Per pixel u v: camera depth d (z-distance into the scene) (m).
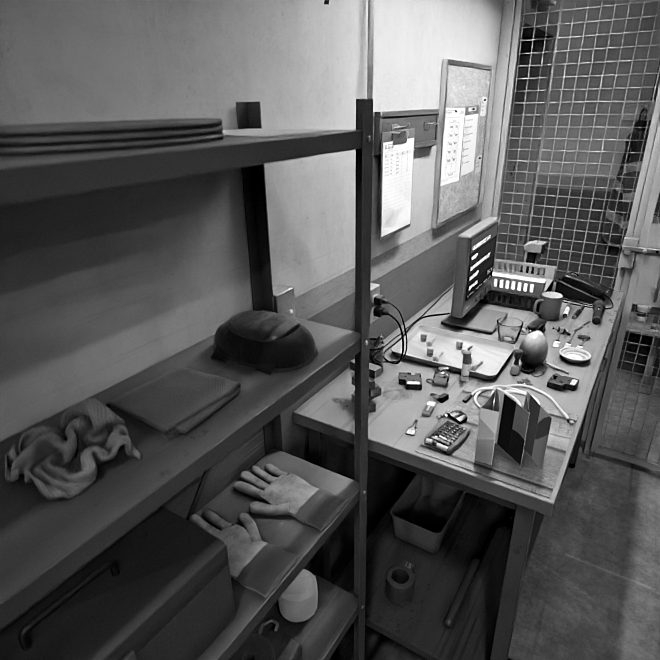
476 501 2.125
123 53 0.801
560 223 3.474
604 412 2.560
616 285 2.366
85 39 0.747
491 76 2.218
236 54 0.997
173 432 0.752
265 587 0.958
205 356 0.991
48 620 0.729
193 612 0.816
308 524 1.114
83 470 0.646
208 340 1.058
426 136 1.786
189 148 0.583
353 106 1.386
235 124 1.033
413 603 1.698
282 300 1.219
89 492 0.646
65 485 0.634
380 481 2.157
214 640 0.882
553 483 1.151
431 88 1.779
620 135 3.116
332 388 1.557
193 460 0.700
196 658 0.849
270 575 0.981
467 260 1.767
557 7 3.010
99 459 0.668
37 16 0.688
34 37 0.690
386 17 1.434
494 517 2.042
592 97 3.125
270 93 1.101
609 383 2.497
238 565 1.002
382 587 1.756
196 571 0.802
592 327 1.937
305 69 1.183
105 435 0.722
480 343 1.812
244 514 1.132
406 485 2.221
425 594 1.728
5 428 0.767
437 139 1.910
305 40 1.162
